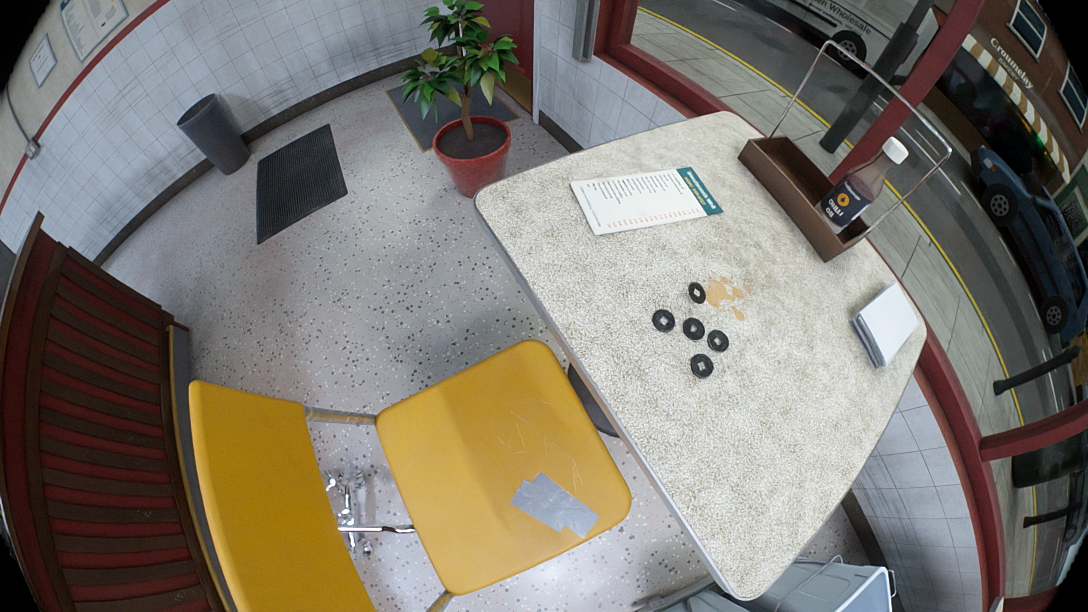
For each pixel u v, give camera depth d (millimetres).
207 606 462
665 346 332
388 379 1033
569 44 1062
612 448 968
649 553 829
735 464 281
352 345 1076
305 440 332
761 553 241
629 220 400
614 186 425
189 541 558
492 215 397
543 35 1151
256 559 176
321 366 1037
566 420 545
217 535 156
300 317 1112
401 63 1872
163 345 838
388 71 1870
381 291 1170
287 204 1356
